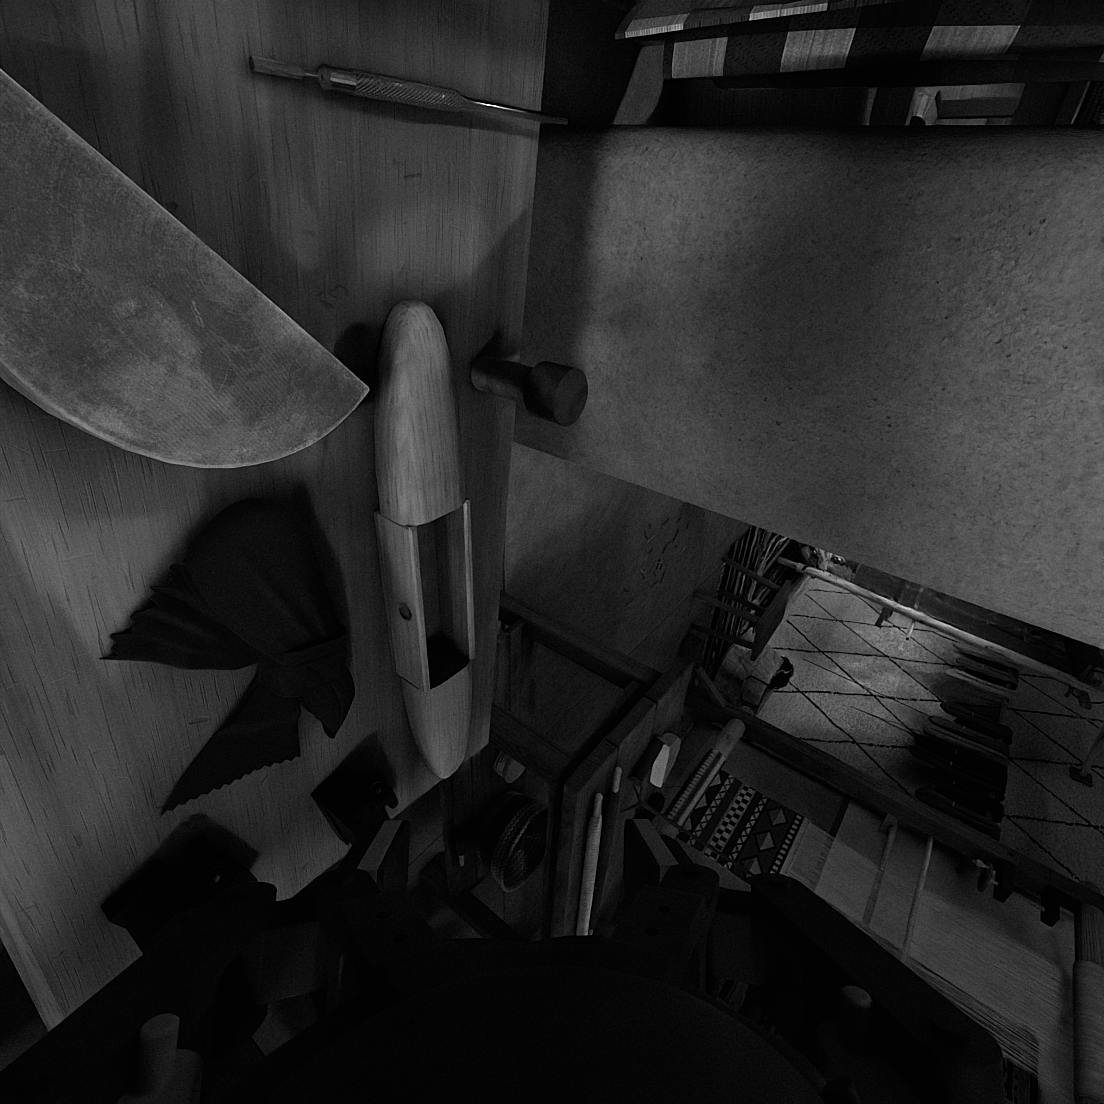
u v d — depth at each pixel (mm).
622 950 94
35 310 160
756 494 496
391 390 271
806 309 417
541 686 1822
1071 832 3221
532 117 290
